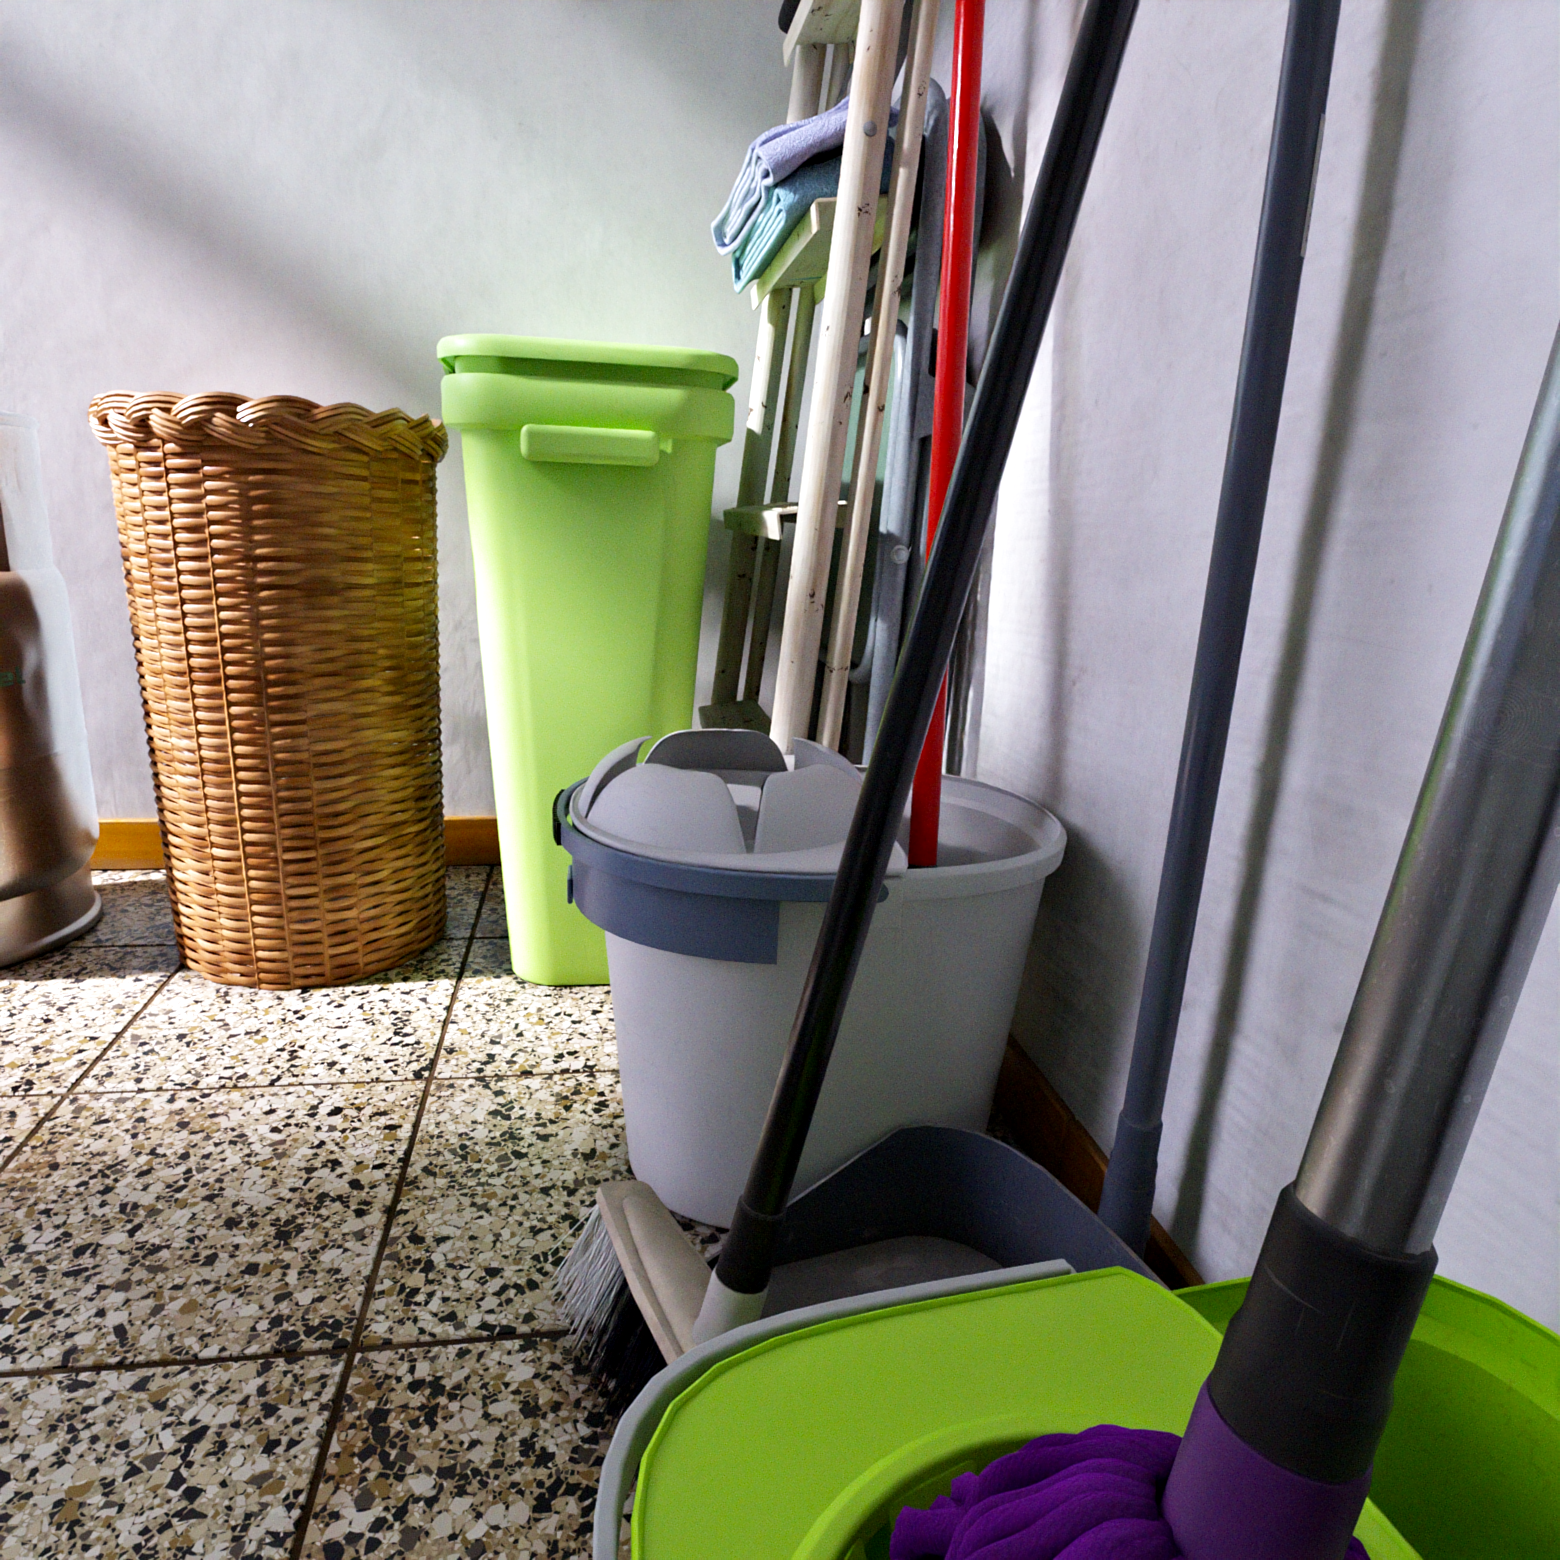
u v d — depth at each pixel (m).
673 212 1.244
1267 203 0.459
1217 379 0.579
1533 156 0.378
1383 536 0.458
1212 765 0.523
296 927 1.021
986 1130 0.858
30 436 1.029
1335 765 0.490
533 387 0.867
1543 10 0.371
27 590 1.016
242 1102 0.843
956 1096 0.715
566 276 1.243
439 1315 0.633
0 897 1.035
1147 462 0.654
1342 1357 0.162
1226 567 0.498
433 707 1.127
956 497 0.442
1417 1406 0.356
